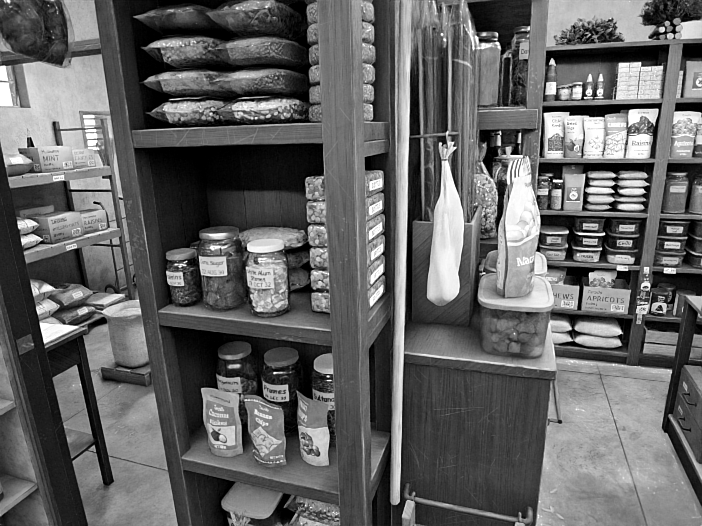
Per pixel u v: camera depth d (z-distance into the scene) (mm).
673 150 3274
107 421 3184
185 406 1202
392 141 1032
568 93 3398
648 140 3307
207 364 1283
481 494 1147
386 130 991
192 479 1192
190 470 1145
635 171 3463
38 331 1837
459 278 1202
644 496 2400
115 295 5059
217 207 1237
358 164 819
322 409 1066
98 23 887
